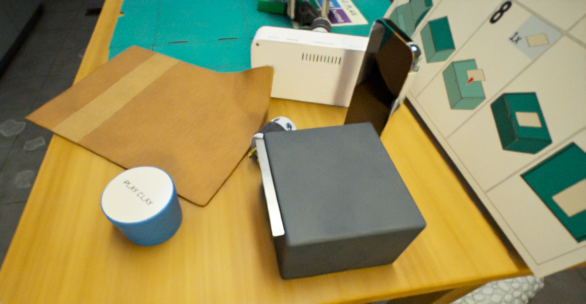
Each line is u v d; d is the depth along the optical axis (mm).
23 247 286
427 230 300
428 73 385
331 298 259
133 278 269
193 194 320
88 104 410
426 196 326
